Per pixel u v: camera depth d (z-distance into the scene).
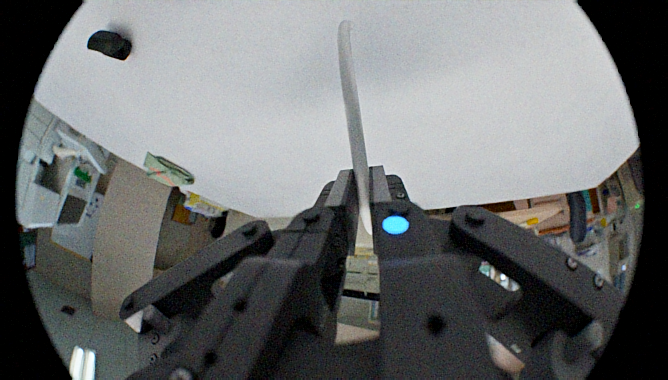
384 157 0.273
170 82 0.132
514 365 0.551
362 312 2.307
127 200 1.235
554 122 0.091
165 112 0.180
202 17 0.072
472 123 0.164
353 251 0.061
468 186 0.317
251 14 0.083
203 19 0.074
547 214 0.315
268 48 0.118
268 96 0.176
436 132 0.198
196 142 0.265
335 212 0.054
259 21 0.091
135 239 1.278
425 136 0.210
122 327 0.665
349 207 0.059
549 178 0.195
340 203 0.053
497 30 0.054
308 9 0.084
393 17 0.083
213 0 0.060
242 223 1.049
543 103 0.083
